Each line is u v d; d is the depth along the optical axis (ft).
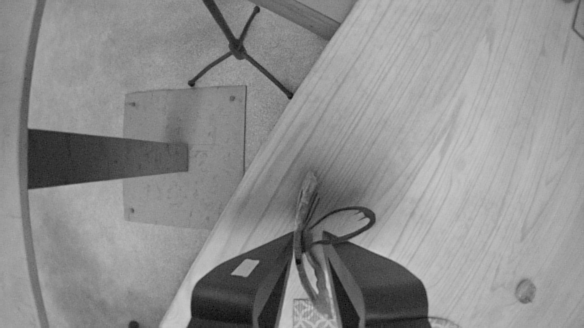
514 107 0.527
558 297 0.528
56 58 3.104
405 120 0.541
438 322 0.537
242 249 0.561
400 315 0.196
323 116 0.548
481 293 0.540
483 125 0.533
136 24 3.033
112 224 3.101
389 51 0.539
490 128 0.532
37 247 3.188
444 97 0.536
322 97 0.548
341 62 0.544
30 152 0.946
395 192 0.545
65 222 3.143
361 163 0.547
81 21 3.074
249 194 0.558
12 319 0.553
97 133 3.085
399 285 0.212
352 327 0.288
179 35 3.010
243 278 0.243
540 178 0.527
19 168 0.545
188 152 2.989
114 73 3.059
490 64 0.528
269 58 2.970
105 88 3.068
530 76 0.523
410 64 0.538
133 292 3.112
